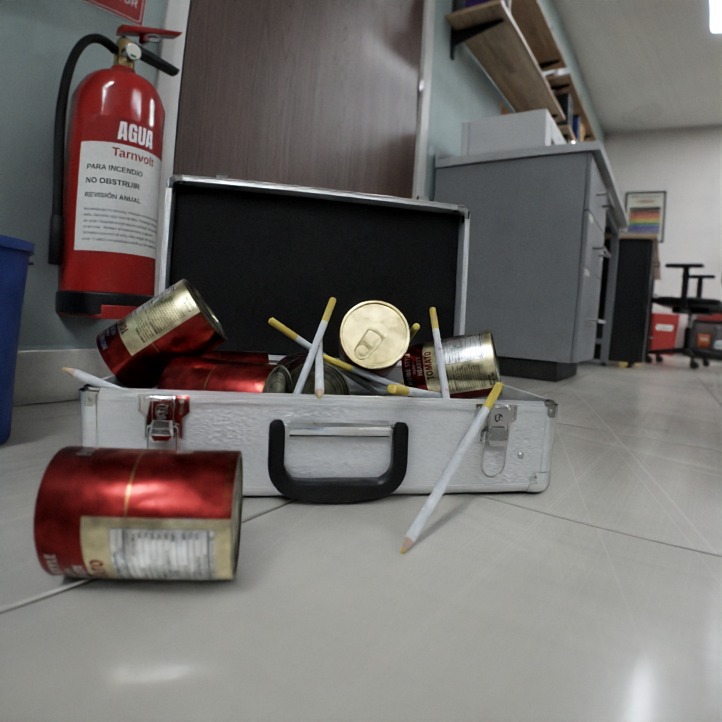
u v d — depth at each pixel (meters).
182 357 0.453
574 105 2.884
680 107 4.339
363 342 0.507
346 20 1.225
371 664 0.216
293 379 0.494
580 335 1.475
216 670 0.203
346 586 0.284
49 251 0.605
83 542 0.232
